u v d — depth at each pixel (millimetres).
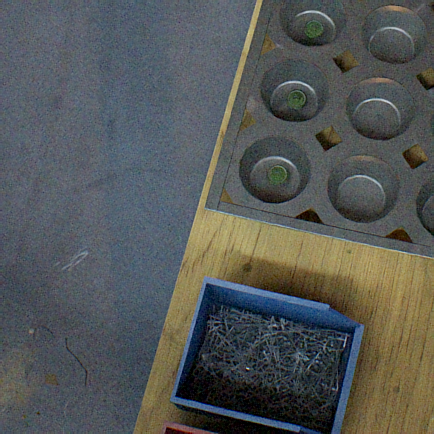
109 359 1588
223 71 1884
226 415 685
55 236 1708
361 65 892
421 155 876
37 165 1781
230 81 1872
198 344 776
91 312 1633
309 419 741
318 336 780
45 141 1807
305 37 942
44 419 1528
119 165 1782
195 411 742
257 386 752
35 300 1643
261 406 744
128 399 1551
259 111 869
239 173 840
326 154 846
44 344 1601
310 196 826
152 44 1917
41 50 1911
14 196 1748
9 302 1640
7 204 1740
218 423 750
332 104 872
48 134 1815
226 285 741
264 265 824
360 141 852
